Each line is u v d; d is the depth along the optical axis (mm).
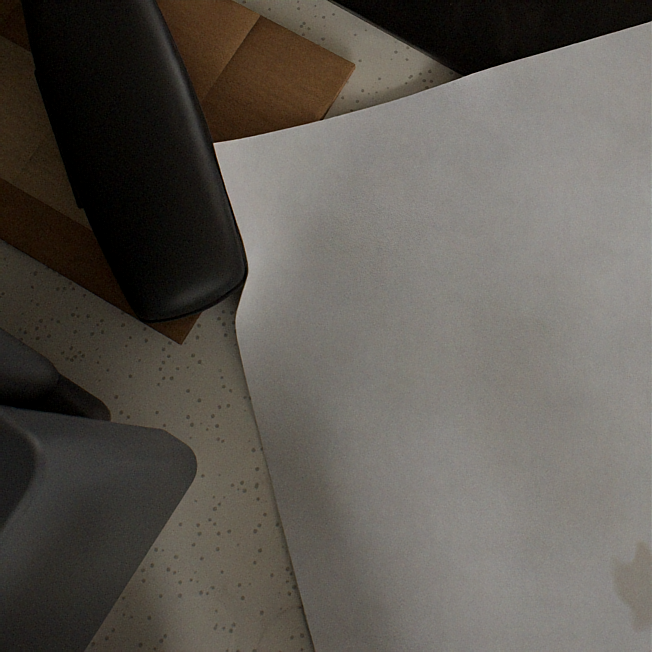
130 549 292
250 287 362
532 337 368
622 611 336
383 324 368
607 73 399
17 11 403
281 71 397
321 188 384
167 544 339
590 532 345
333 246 377
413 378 361
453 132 394
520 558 341
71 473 207
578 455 354
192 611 332
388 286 373
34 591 223
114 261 337
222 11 406
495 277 375
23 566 206
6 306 366
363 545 340
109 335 363
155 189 340
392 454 351
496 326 369
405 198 385
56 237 371
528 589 338
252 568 338
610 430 357
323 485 347
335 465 349
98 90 350
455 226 382
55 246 370
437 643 330
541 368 364
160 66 358
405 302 371
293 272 373
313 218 380
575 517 346
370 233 380
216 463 349
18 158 381
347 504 345
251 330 362
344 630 331
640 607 337
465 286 374
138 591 334
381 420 355
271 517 344
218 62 398
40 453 193
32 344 361
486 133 392
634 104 395
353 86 401
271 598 335
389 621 332
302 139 387
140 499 271
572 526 345
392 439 353
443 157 391
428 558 340
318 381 360
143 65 356
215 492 346
